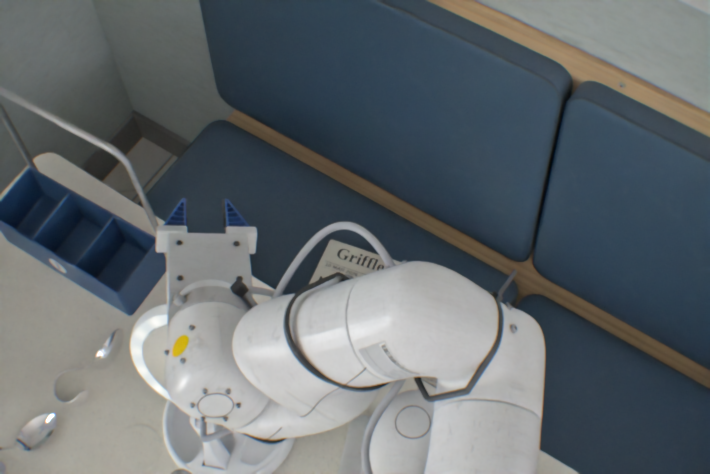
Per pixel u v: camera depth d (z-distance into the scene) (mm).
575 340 1544
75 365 1264
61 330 1290
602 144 1259
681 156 1189
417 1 1324
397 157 1573
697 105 1174
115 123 2262
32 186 1364
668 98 1182
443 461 691
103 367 1249
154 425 1216
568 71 1258
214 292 866
